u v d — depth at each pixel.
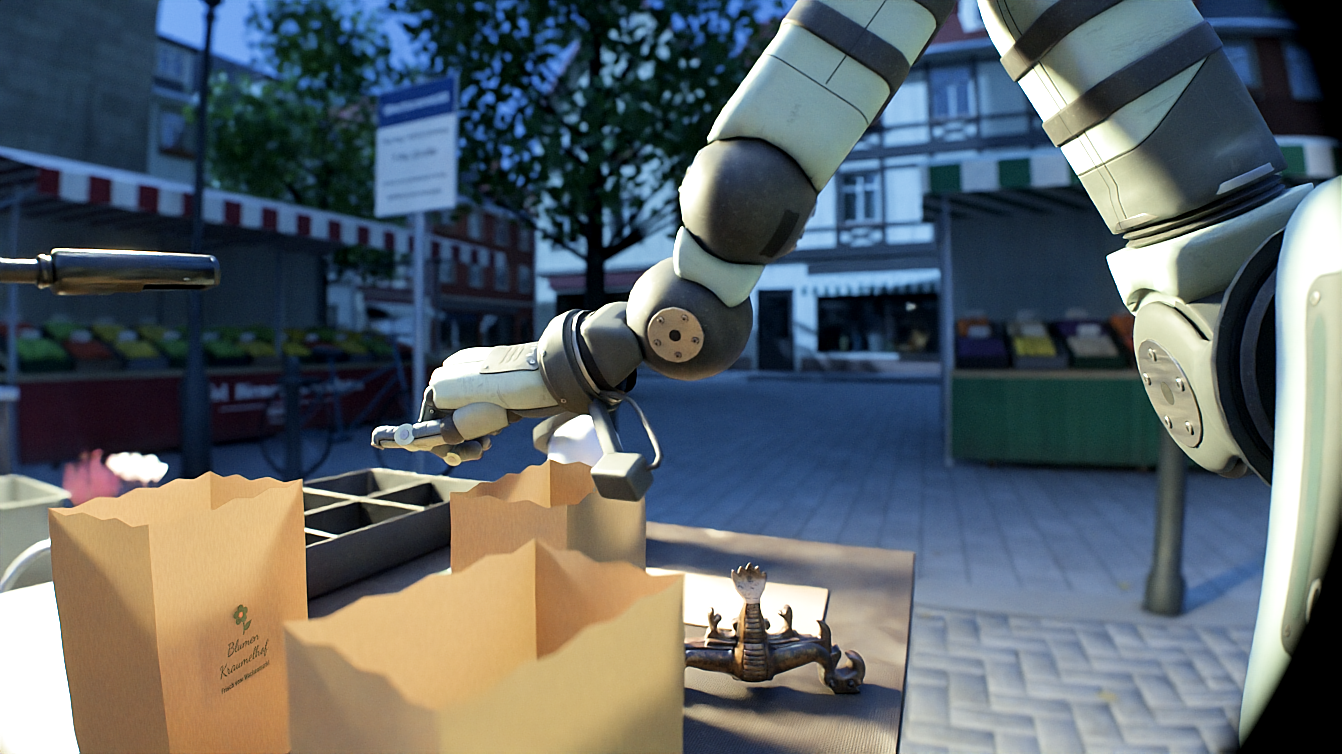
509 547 0.350
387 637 0.218
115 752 0.290
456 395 0.390
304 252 9.887
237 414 6.150
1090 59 0.278
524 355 0.392
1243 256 0.262
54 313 6.627
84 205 6.564
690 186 0.320
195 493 0.395
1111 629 2.036
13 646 0.447
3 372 4.921
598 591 0.256
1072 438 4.613
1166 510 2.114
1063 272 6.732
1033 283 6.866
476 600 0.251
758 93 0.304
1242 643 1.769
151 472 1.286
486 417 0.386
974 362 4.962
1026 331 5.113
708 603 0.601
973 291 7.141
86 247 6.947
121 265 0.253
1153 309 0.302
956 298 7.220
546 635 0.275
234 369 6.137
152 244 7.674
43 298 6.519
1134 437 4.422
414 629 0.228
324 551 0.616
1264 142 0.256
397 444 0.397
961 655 1.969
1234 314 0.235
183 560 0.300
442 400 0.393
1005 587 2.505
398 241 6.943
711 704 0.429
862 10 0.296
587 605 0.260
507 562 0.266
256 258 9.038
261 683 0.347
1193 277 0.271
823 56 0.299
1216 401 0.236
